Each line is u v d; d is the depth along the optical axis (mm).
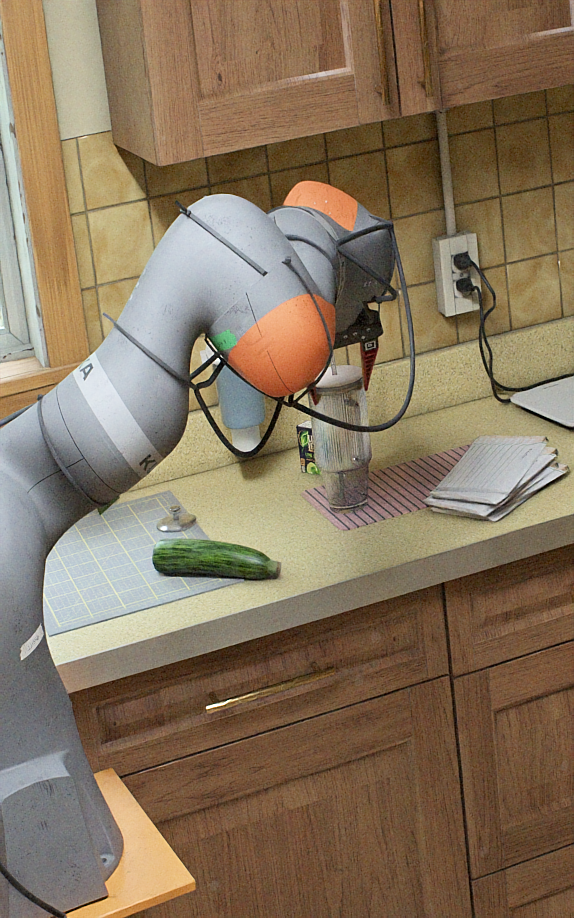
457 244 3088
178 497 2914
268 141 2614
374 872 2663
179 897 2544
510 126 3126
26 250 2851
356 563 2551
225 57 2563
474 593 2628
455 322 3166
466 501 2663
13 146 2794
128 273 2913
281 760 2560
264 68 2593
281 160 2975
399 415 2220
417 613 2600
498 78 2737
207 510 2838
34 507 1998
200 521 2795
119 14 2638
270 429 2165
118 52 2692
